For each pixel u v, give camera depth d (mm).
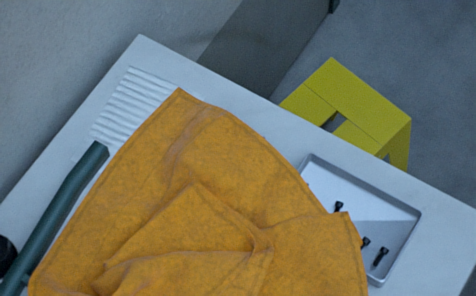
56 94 1152
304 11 1942
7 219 1084
